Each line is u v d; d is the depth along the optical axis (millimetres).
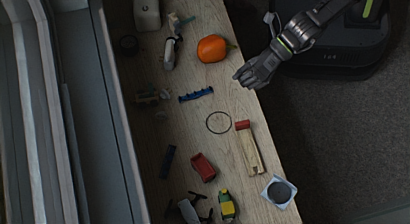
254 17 2607
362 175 2210
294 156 2258
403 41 2517
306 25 1473
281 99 2388
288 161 2248
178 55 1744
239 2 2612
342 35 2230
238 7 2597
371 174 2210
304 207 2152
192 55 1742
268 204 1500
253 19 2601
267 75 1505
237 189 1523
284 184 1518
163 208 1503
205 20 1807
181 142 1597
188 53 1746
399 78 2422
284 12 2294
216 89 1680
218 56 1686
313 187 2191
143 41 1774
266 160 1562
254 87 1535
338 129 2311
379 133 2297
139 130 1620
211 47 1666
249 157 1555
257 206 1498
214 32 1783
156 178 1545
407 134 2291
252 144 1577
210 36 1693
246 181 1533
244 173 1545
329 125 2321
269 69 1503
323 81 2426
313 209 2148
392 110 2347
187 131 1614
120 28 1802
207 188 1527
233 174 1545
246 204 1501
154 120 1634
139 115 1644
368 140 2283
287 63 2344
